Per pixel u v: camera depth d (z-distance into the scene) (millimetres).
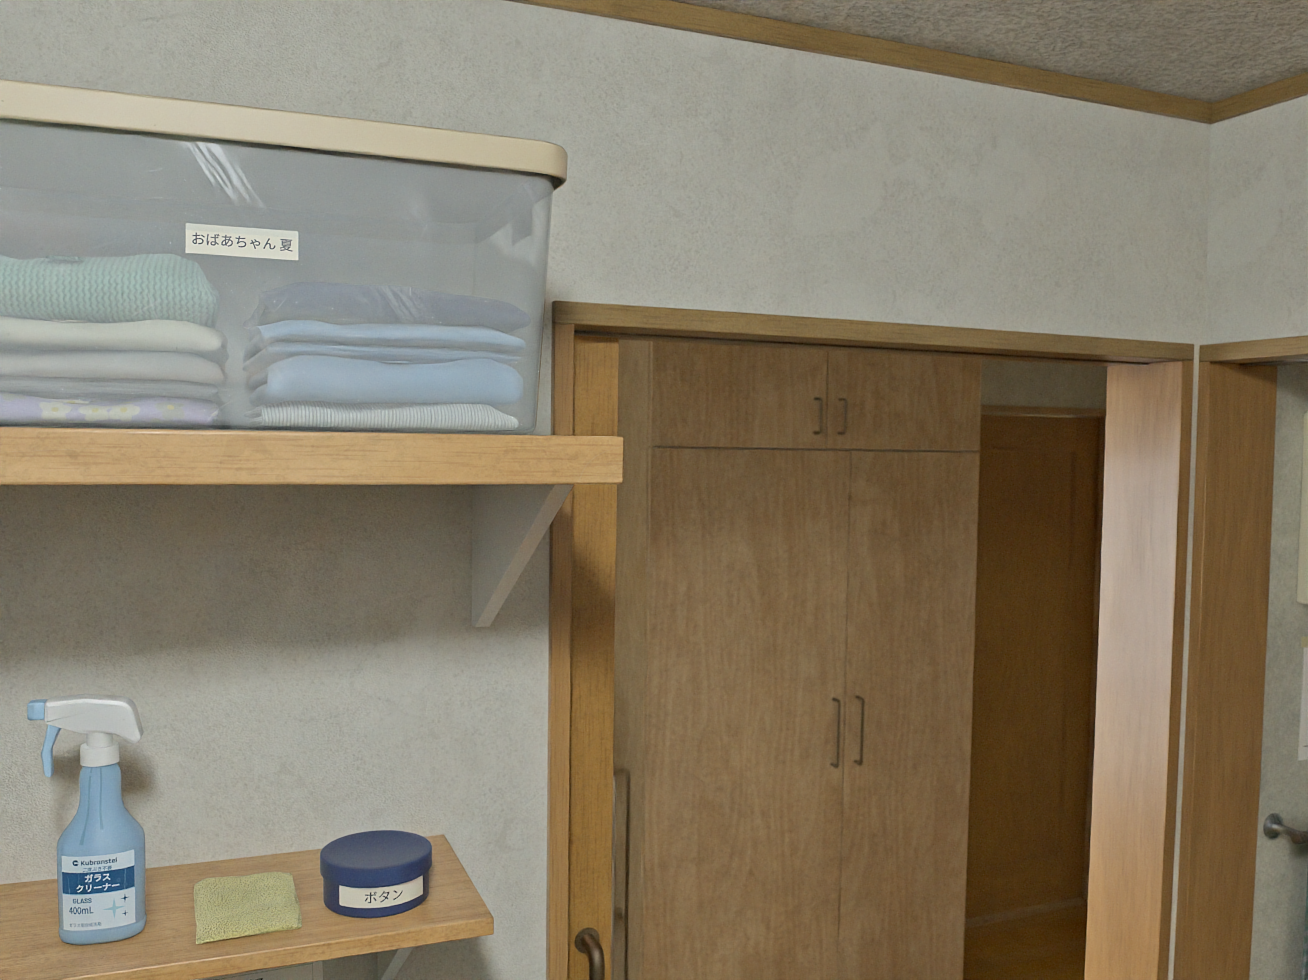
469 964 1285
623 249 1316
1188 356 1656
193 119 780
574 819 1376
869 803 3333
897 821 3376
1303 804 1822
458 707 1266
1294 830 1752
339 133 819
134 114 765
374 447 830
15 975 906
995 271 1526
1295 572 1787
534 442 877
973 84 1498
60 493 1099
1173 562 1670
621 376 3210
